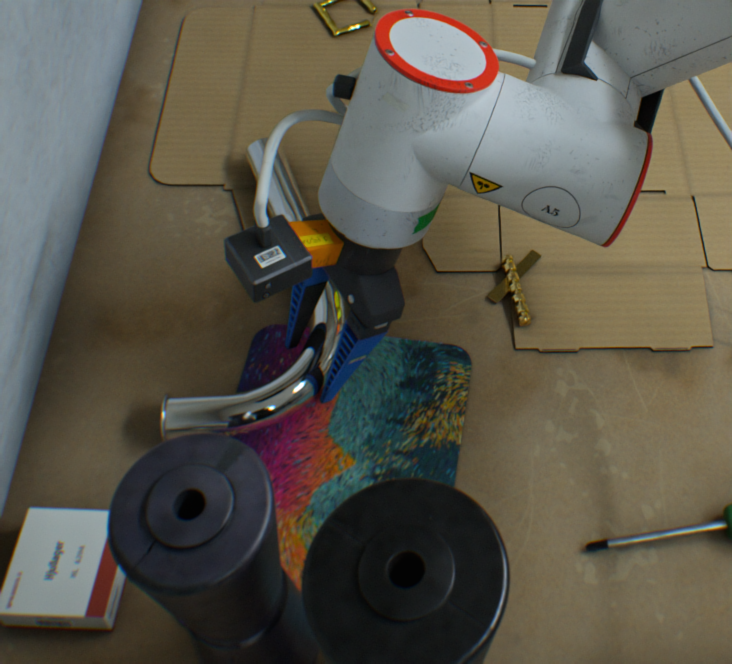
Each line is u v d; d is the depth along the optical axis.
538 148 0.665
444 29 0.691
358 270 0.745
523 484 0.808
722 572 0.774
